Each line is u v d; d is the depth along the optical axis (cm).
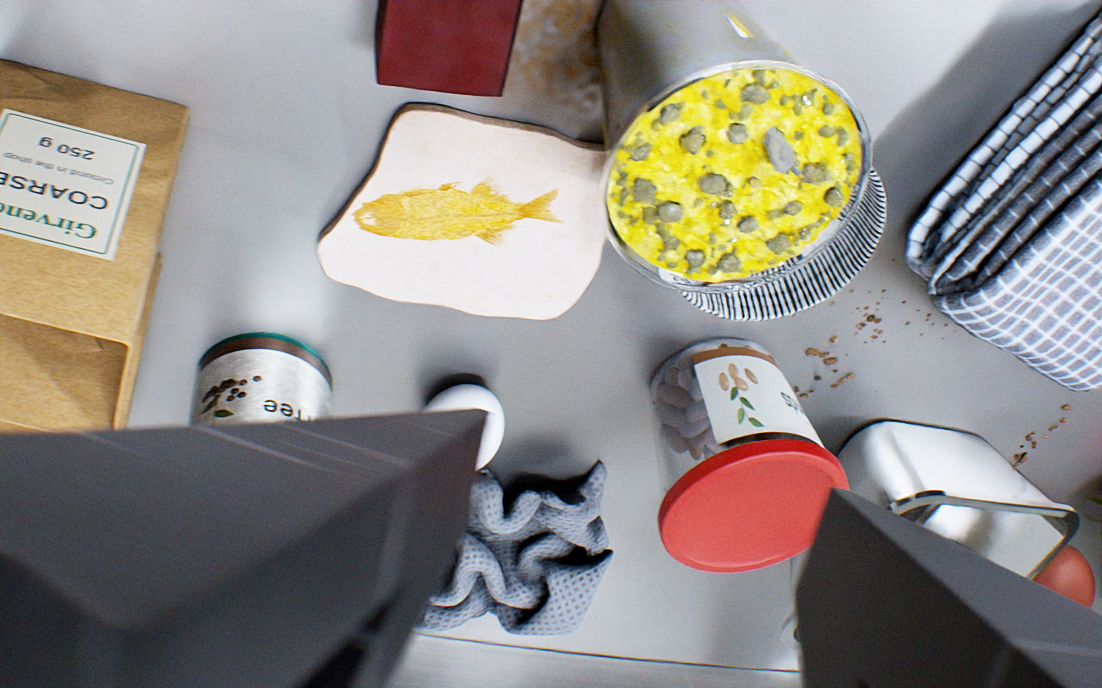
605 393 60.5
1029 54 51.4
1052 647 5.1
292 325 54.9
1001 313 51.1
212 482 5.0
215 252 51.8
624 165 37.3
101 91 45.4
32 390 37.8
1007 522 65.7
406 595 7.1
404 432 7.2
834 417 64.5
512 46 41.8
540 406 60.4
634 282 56.2
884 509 7.9
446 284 53.4
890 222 56.3
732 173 37.9
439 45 41.3
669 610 74.3
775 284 54.1
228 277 52.7
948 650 5.7
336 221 50.9
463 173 49.9
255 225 51.2
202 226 50.8
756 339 59.7
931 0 49.0
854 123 37.7
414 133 48.4
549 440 62.1
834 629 7.5
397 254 52.0
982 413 66.6
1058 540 62.0
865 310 59.7
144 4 44.2
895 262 57.9
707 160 37.4
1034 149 51.2
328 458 6.0
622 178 37.6
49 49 44.7
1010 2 49.6
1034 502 59.3
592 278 55.6
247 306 53.9
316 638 5.3
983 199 52.5
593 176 50.9
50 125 42.1
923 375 63.6
